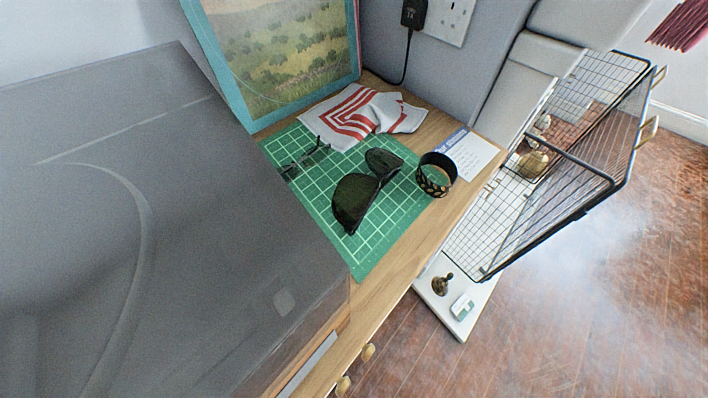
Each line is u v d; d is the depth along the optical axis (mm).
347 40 451
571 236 1199
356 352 213
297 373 147
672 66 1636
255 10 321
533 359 876
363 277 249
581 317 968
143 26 282
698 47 1523
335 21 415
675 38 1489
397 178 336
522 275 1070
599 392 821
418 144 387
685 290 1043
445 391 815
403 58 469
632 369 864
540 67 331
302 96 431
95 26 256
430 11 373
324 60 433
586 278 1067
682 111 1689
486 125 443
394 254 268
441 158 338
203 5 280
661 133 1746
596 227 1234
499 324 946
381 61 521
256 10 322
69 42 249
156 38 296
